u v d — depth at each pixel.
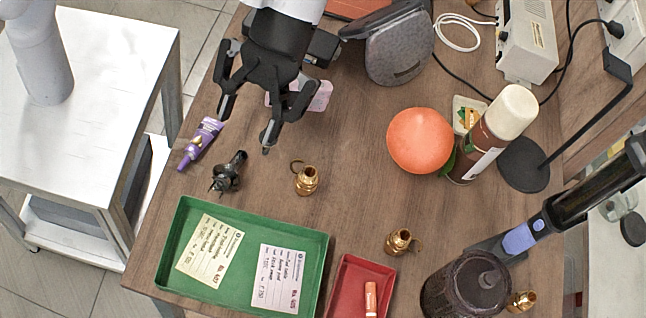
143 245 0.601
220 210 0.633
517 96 0.606
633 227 0.790
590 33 0.840
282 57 0.582
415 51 0.779
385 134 0.770
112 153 0.801
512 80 0.896
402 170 0.746
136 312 1.228
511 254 0.654
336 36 0.810
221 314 0.585
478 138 0.664
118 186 0.799
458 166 0.725
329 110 0.767
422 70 0.854
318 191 0.697
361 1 0.889
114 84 0.865
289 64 0.581
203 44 1.702
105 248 1.147
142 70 0.893
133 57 0.902
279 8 0.539
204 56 1.676
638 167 0.418
